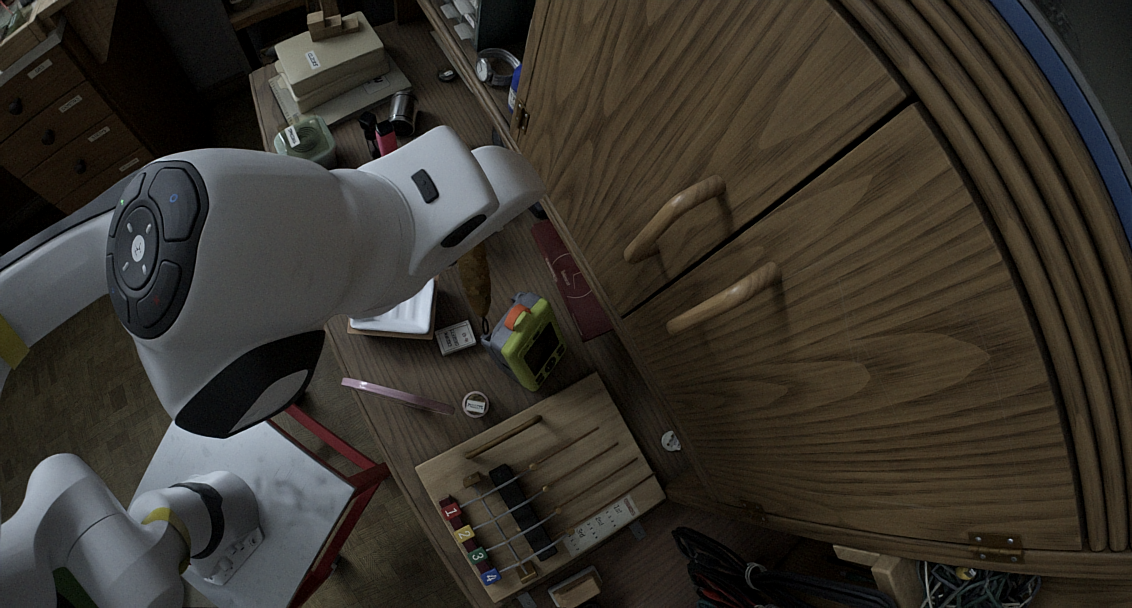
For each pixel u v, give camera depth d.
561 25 0.326
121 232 0.112
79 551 0.228
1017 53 0.089
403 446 0.565
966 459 0.169
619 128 0.332
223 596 0.529
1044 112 0.089
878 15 0.131
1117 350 0.085
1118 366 0.085
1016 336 0.130
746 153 0.235
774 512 0.369
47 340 0.889
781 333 0.275
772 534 0.667
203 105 1.253
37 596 0.145
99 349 0.961
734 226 0.273
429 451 0.572
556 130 0.422
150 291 0.111
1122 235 0.079
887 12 0.126
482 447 0.535
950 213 0.143
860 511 0.260
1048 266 0.108
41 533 0.187
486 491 0.555
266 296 0.146
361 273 0.206
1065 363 0.109
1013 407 0.138
